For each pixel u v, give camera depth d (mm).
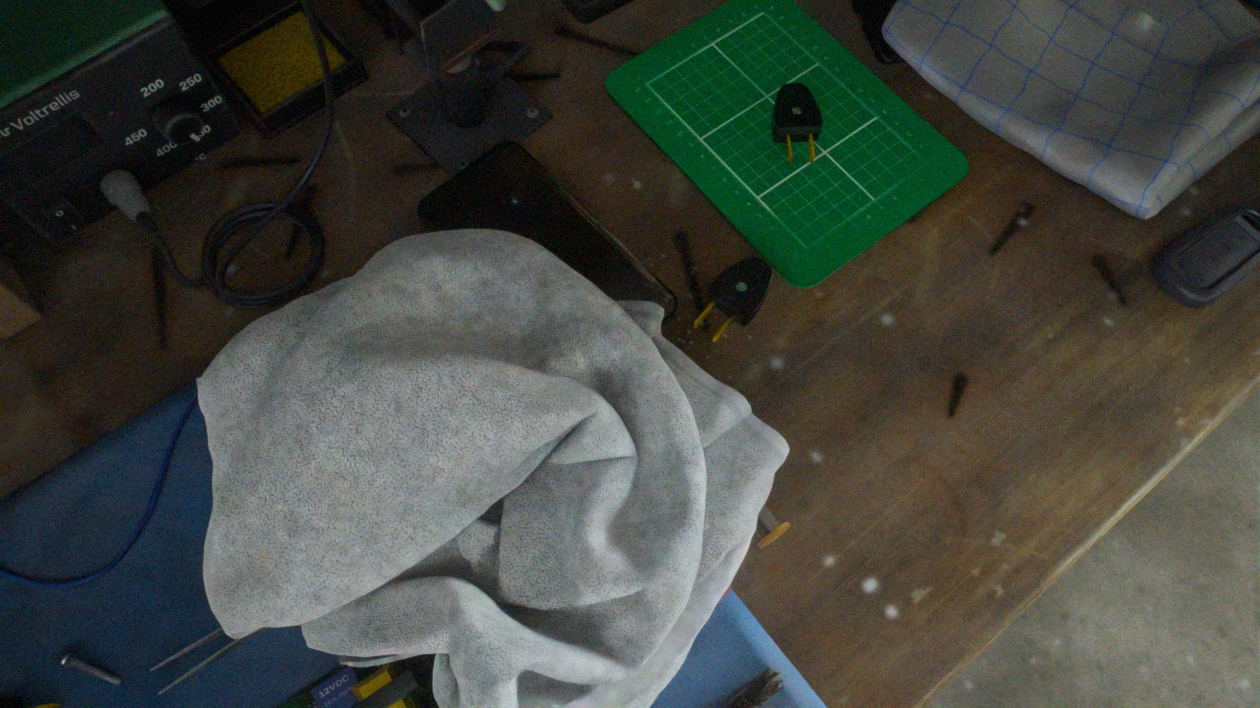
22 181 440
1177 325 473
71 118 434
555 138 522
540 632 384
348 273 487
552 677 360
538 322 431
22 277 486
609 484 393
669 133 520
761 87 533
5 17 432
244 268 488
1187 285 468
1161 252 480
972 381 460
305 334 417
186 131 467
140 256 491
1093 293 480
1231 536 1281
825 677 403
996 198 505
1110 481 439
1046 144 501
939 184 506
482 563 396
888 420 452
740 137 519
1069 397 457
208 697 398
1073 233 496
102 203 481
